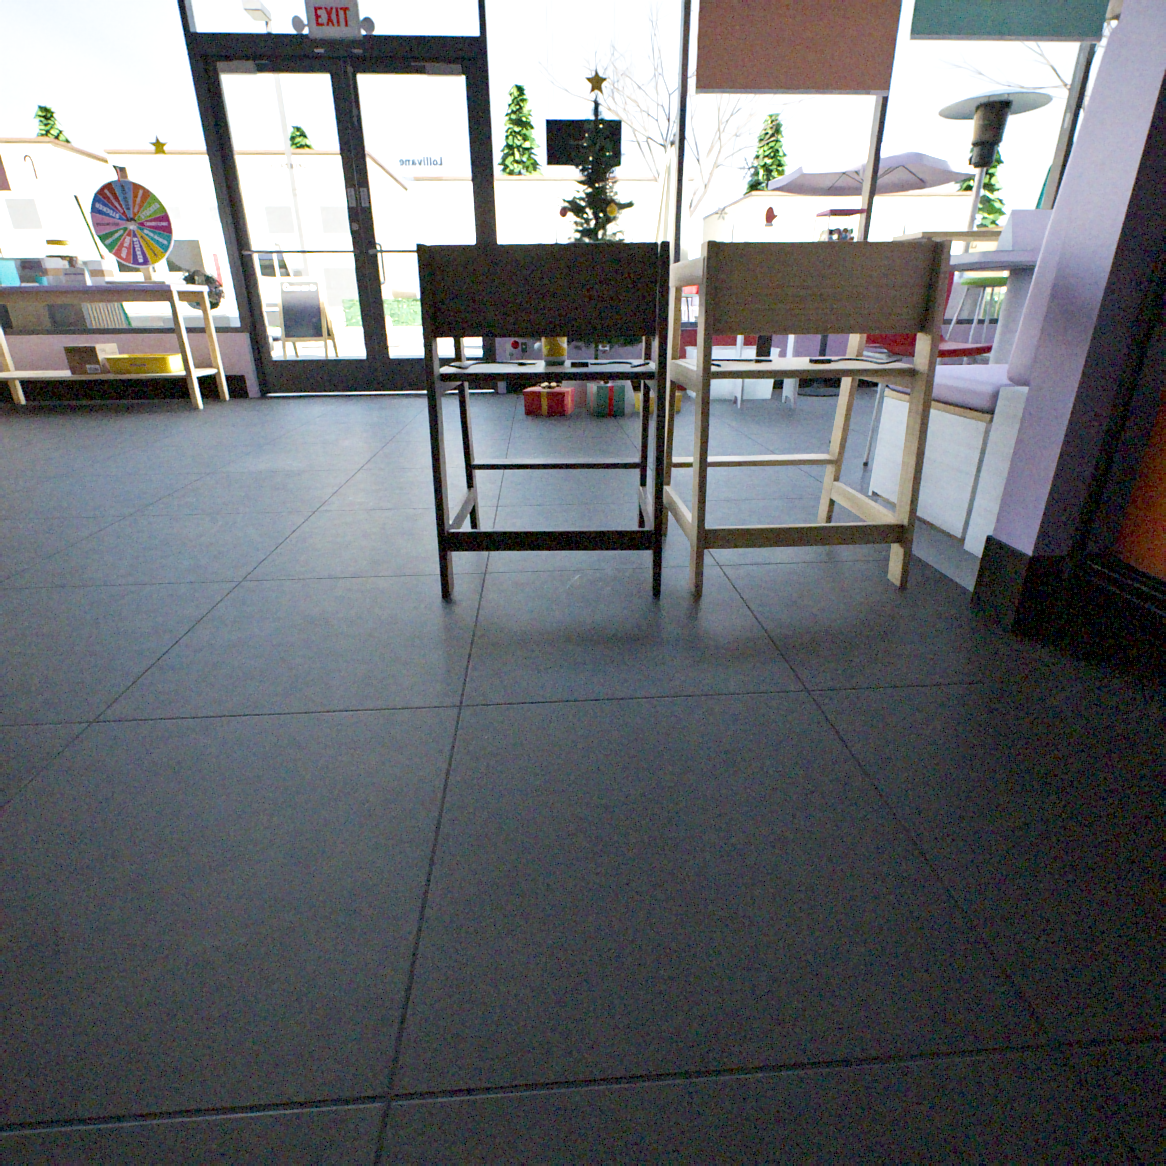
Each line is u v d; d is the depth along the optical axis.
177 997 0.648
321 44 4.205
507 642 1.324
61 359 4.757
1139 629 1.352
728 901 0.747
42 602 1.524
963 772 0.947
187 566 1.728
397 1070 0.585
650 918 0.727
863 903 0.743
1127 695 1.128
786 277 1.366
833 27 4.248
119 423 3.884
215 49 4.180
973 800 0.894
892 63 4.445
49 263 4.052
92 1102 0.563
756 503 2.224
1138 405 1.184
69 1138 0.539
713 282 1.337
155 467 2.804
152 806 0.897
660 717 1.080
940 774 0.944
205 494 2.392
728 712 1.091
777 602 1.489
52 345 4.718
